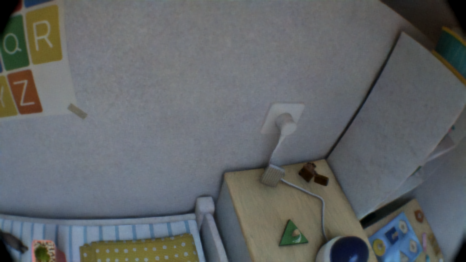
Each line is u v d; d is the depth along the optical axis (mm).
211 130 458
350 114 560
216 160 536
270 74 395
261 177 547
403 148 406
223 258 482
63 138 352
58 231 455
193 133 450
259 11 300
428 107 335
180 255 501
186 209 682
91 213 568
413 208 663
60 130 337
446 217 547
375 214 916
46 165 381
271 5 297
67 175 425
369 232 564
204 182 592
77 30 233
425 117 345
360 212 529
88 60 272
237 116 450
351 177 569
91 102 325
